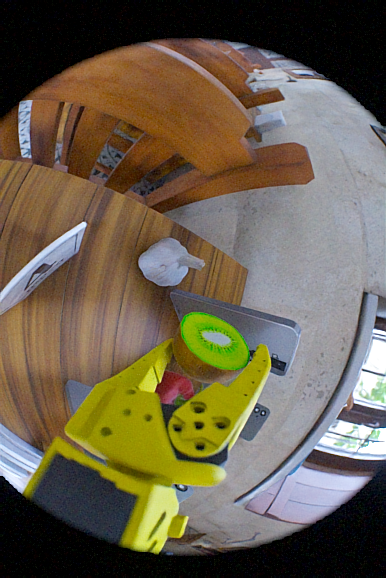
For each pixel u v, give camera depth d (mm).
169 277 163
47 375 116
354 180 171
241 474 259
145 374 79
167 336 233
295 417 239
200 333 102
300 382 260
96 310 154
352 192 187
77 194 111
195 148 122
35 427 90
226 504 217
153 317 210
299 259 305
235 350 101
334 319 234
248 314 134
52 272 114
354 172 161
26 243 88
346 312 216
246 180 147
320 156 232
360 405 279
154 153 140
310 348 263
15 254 81
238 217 440
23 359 95
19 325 93
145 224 174
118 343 179
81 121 66
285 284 325
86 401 52
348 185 190
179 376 199
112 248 154
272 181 132
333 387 201
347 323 211
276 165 107
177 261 159
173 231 204
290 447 213
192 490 64
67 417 130
